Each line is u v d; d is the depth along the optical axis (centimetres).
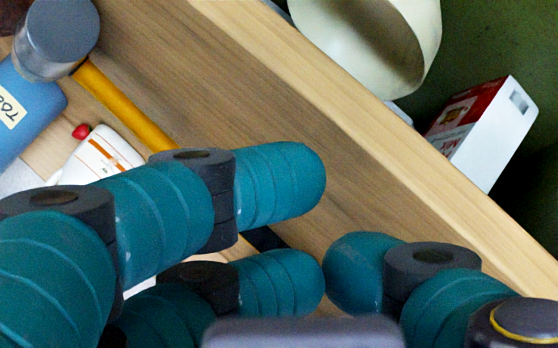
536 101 87.0
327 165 50.2
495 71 88.4
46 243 12.4
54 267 11.7
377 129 44.5
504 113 85.2
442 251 21.2
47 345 9.7
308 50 45.0
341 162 48.2
